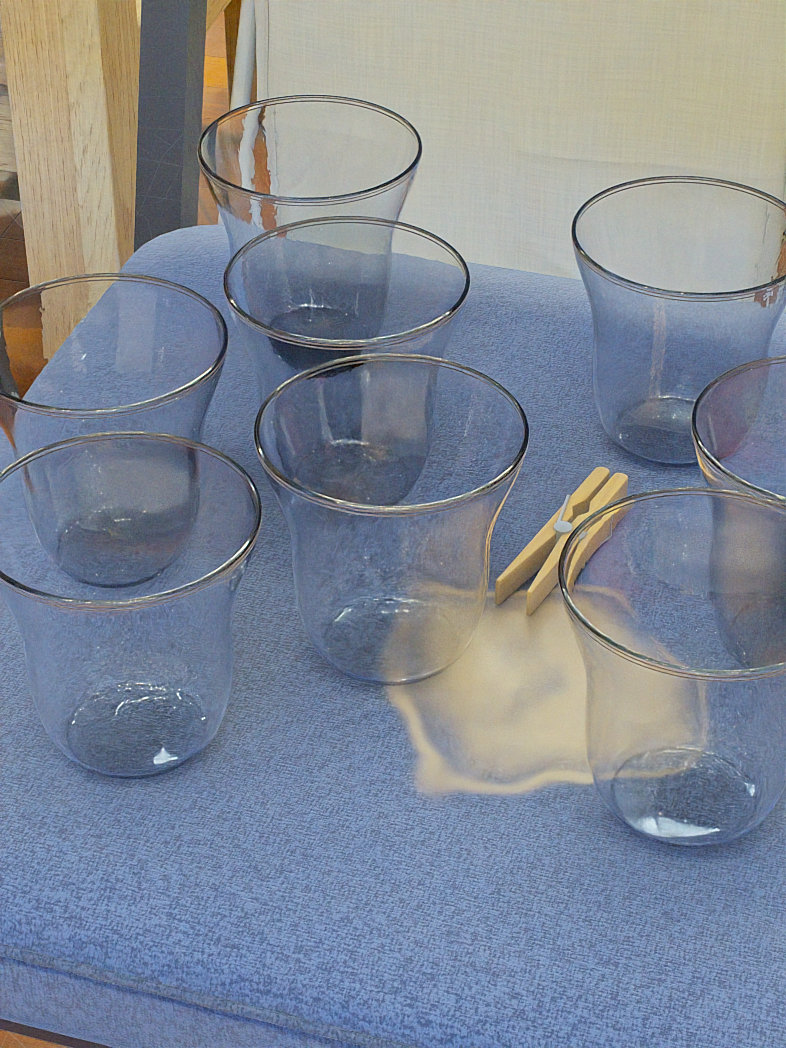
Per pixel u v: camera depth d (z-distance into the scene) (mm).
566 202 1419
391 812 628
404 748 650
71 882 607
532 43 1361
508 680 671
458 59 1387
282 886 604
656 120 1379
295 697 668
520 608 698
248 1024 589
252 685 672
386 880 606
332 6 1383
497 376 808
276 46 1419
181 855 613
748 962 583
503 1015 572
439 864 611
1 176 1867
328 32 1395
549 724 655
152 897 603
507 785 637
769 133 1363
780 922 594
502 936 590
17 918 601
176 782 637
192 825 623
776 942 589
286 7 1398
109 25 1443
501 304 846
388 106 1414
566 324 835
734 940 589
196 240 888
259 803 631
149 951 592
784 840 619
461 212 1451
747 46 1335
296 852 615
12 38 1447
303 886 604
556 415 788
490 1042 570
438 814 628
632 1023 569
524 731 653
